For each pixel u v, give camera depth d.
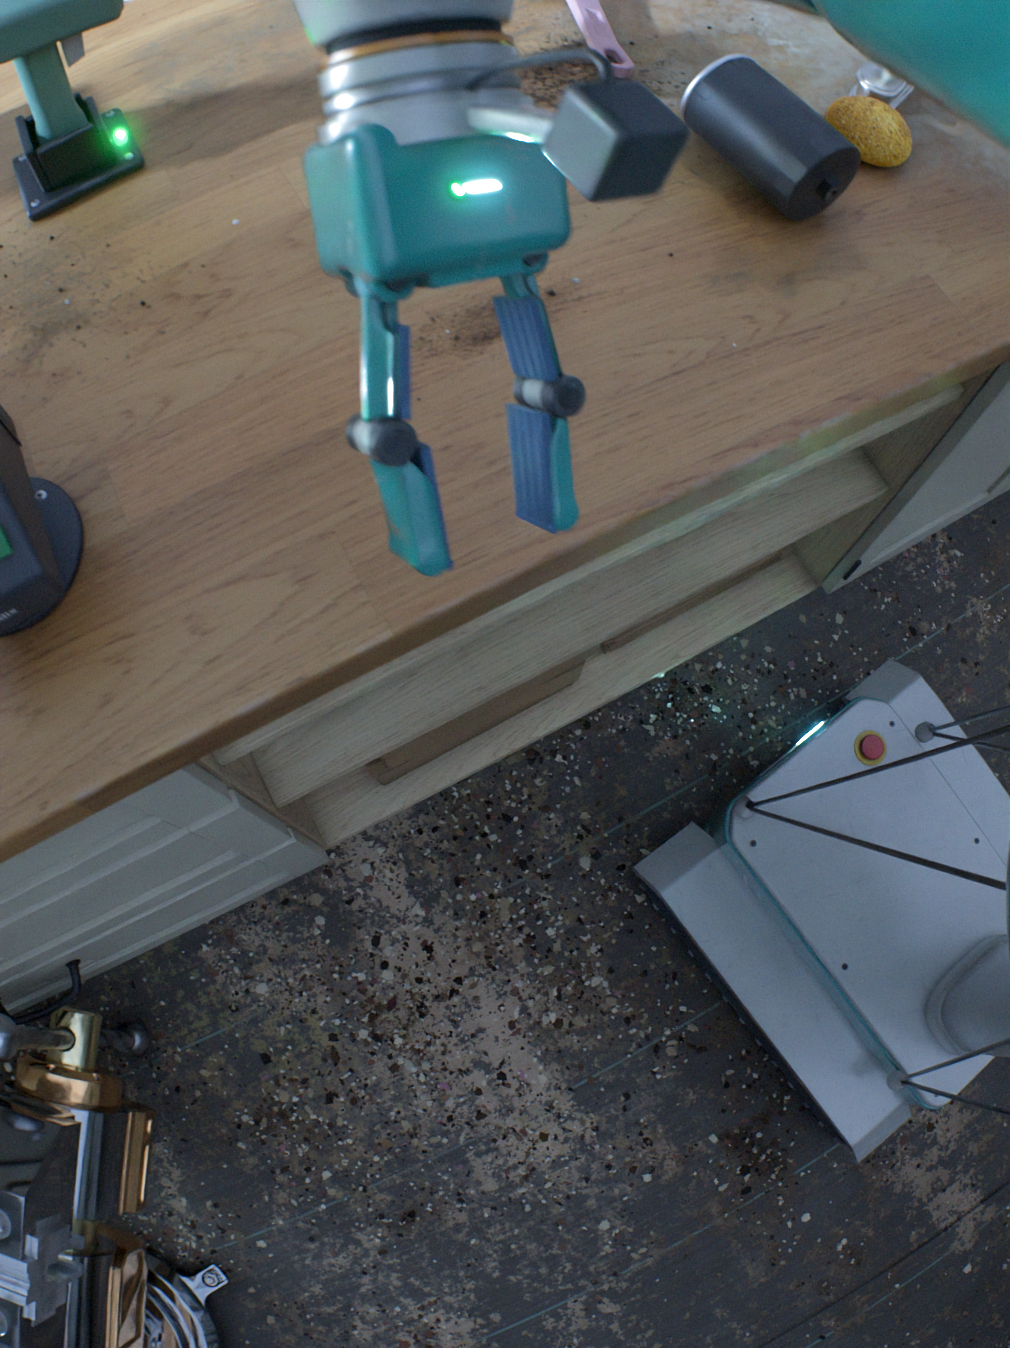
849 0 0.107
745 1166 1.228
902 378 0.566
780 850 1.151
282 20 0.676
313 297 0.576
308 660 0.505
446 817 1.380
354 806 1.272
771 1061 1.276
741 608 1.361
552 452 0.321
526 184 0.263
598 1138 1.244
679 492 0.538
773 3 0.138
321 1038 1.282
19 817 0.477
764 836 1.156
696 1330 1.146
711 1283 1.171
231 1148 1.228
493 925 1.335
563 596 1.031
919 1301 1.143
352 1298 1.161
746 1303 1.158
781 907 1.138
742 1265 1.179
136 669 0.503
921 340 0.577
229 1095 1.252
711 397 0.557
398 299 0.272
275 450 0.542
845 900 1.131
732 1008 1.300
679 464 0.543
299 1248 1.184
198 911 1.162
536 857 1.365
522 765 1.404
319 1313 1.151
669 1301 1.163
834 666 1.454
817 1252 1.181
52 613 0.512
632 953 1.325
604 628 1.021
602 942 1.329
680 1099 1.261
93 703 0.497
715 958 1.172
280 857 1.059
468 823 1.378
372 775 1.209
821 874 1.141
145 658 0.505
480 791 1.392
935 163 0.635
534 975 1.315
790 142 0.541
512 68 0.219
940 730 1.263
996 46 0.093
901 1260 1.171
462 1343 1.141
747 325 0.574
